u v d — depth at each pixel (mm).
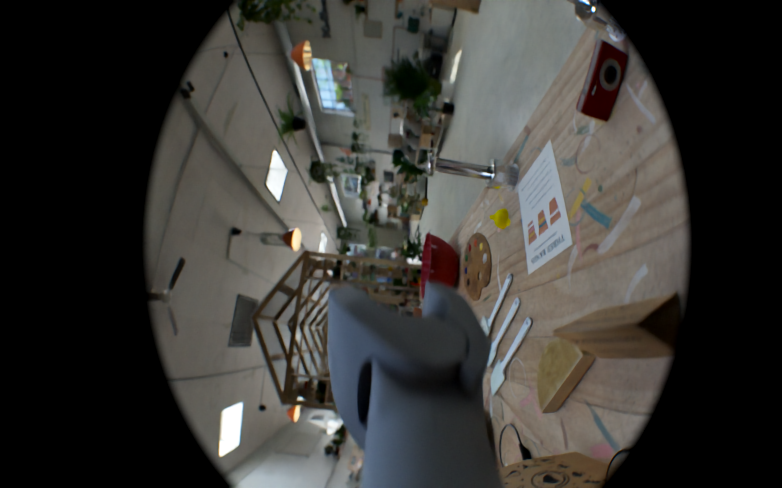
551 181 485
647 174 270
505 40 2591
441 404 108
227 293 5771
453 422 100
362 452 8649
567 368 354
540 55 1845
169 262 3815
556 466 292
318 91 8907
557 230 455
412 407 107
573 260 406
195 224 4486
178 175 3861
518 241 606
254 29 5408
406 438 94
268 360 4179
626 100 303
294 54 4581
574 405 360
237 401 6279
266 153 7103
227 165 5345
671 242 232
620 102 314
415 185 8814
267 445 7849
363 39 6962
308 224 11565
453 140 5045
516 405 533
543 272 491
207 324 5023
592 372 334
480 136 3299
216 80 4473
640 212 280
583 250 383
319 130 10563
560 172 458
